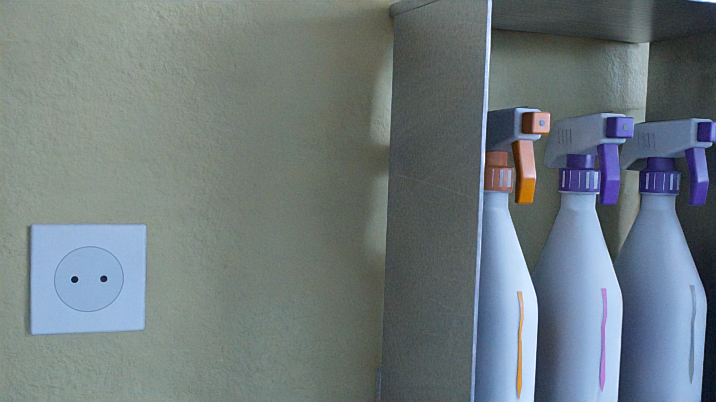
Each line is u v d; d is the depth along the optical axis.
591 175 0.639
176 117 0.629
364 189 0.690
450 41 0.578
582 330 0.616
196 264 0.643
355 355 0.698
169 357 0.640
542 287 0.654
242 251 0.656
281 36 0.655
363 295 0.697
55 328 0.603
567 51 0.753
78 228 0.604
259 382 0.669
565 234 0.643
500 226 0.609
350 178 0.685
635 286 0.671
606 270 0.628
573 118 0.643
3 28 0.581
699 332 0.653
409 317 0.639
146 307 0.631
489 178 0.609
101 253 0.611
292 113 0.662
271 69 0.654
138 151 0.621
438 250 0.593
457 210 0.566
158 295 0.634
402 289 0.652
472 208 0.546
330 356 0.690
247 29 0.644
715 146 0.691
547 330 0.644
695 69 0.713
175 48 0.625
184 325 0.643
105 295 0.614
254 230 0.658
